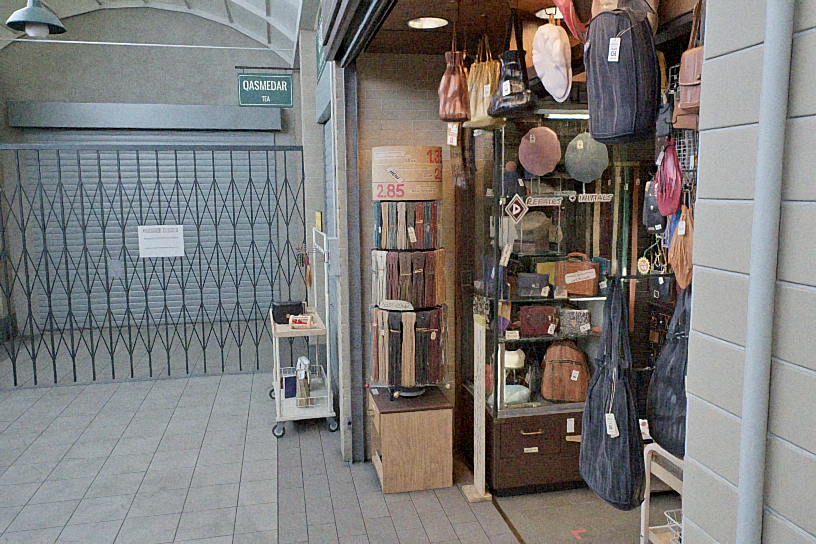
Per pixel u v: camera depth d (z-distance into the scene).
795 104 0.482
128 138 8.047
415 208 3.670
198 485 3.950
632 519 3.500
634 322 4.502
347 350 4.173
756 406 0.508
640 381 3.929
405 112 4.062
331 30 3.425
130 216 8.161
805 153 0.474
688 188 1.834
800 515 0.492
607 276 1.869
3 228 5.747
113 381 6.094
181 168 8.213
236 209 8.409
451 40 3.661
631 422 1.818
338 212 4.054
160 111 7.924
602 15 1.743
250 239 8.491
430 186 3.675
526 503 3.681
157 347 7.391
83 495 3.850
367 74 3.987
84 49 7.857
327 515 3.569
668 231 1.885
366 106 4.009
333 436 4.692
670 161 1.764
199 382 6.038
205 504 3.714
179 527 3.468
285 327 4.823
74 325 8.185
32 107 7.641
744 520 0.523
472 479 3.985
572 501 3.700
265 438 4.671
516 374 4.176
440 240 3.814
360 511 3.609
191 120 8.008
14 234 7.948
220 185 8.333
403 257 3.664
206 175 8.284
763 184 0.489
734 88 0.544
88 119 7.775
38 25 4.146
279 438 4.667
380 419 3.770
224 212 8.387
